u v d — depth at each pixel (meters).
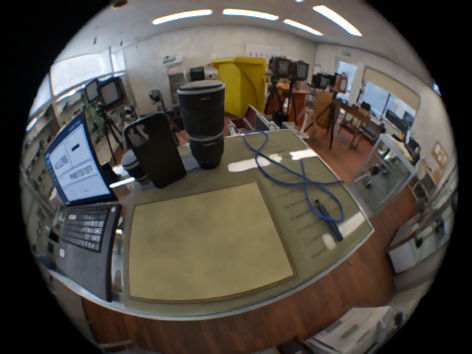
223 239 0.205
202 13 1.138
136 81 2.417
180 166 0.276
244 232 0.213
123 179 0.339
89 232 0.166
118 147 2.171
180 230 0.213
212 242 0.201
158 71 2.505
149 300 0.123
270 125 1.332
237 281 0.160
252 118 1.932
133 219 0.220
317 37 1.940
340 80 1.197
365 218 0.218
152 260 0.171
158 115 0.180
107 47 0.785
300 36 2.349
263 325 0.576
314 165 0.332
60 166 0.124
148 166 0.226
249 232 0.213
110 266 0.142
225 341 0.476
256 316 0.635
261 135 0.430
